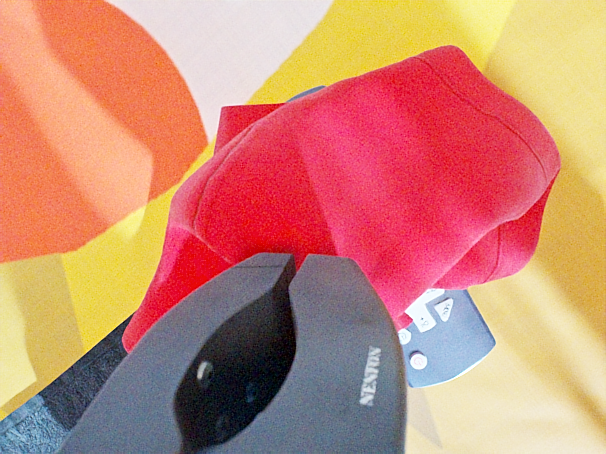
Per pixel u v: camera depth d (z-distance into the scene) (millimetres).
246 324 116
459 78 191
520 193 170
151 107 226
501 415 218
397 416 79
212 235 163
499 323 213
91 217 238
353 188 167
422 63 187
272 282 125
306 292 118
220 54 218
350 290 119
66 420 251
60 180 238
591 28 193
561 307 208
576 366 210
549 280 208
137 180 232
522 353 213
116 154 232
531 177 175
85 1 225
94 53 227
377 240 162
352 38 208
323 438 77
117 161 232
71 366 246
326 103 175
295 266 150
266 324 125
